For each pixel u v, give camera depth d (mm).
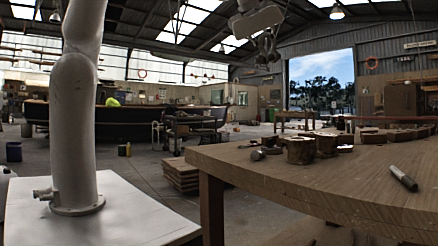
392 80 8146
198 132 4164
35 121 3248
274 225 1511
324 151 628
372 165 499
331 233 999
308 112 6766
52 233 212
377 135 795
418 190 301
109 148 3935
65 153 304
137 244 252
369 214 291
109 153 3521
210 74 16645
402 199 281
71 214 280
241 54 16312
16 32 7775
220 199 748
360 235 936
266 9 756
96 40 386
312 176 450
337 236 962
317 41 11902
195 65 15786
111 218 310
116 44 5075
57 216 263
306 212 380
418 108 1459
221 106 6781
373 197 308
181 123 5401
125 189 455
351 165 518
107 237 251
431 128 864
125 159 3250
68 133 311
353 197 319
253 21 773
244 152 721
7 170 965
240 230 1438
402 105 1427
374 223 282
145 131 5432
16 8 6321
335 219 334
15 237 160
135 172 2645
